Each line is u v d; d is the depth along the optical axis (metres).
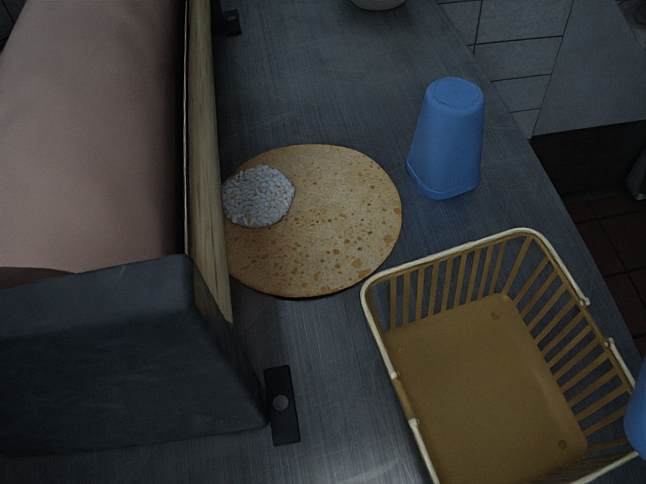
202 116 0.361
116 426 0.307
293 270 0.428
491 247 0.341
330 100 0.553
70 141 0.282
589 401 0.343
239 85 0.584
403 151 0.499
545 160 1.402
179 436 0.345
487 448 0.331
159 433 0.333
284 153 0.509
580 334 0.308
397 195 0.466
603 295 0.390
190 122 0.363
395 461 0.336
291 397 0.364
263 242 0.449
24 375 0.224
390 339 0.383
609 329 0.372
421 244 0.436
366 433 0.350
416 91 0.550
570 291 0.312
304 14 0.662
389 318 0.399
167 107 0.382
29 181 0.256
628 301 1.318
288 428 0.351
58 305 0.199
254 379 0.322
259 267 0.435
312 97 0.558
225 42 0.640
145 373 0.240
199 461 0.348
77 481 0.343
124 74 0.344
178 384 0.259
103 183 0.279
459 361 0.370
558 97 1.198
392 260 0.429
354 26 0.635
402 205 0.461
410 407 0.281
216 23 0.646
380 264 0.426
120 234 0.270
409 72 0.570
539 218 0.439
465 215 0.449
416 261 0.331
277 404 0.359
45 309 0.199
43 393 0.245
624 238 1.436
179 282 0.200
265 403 0.352
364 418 0.356
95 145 0.291
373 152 0.502
